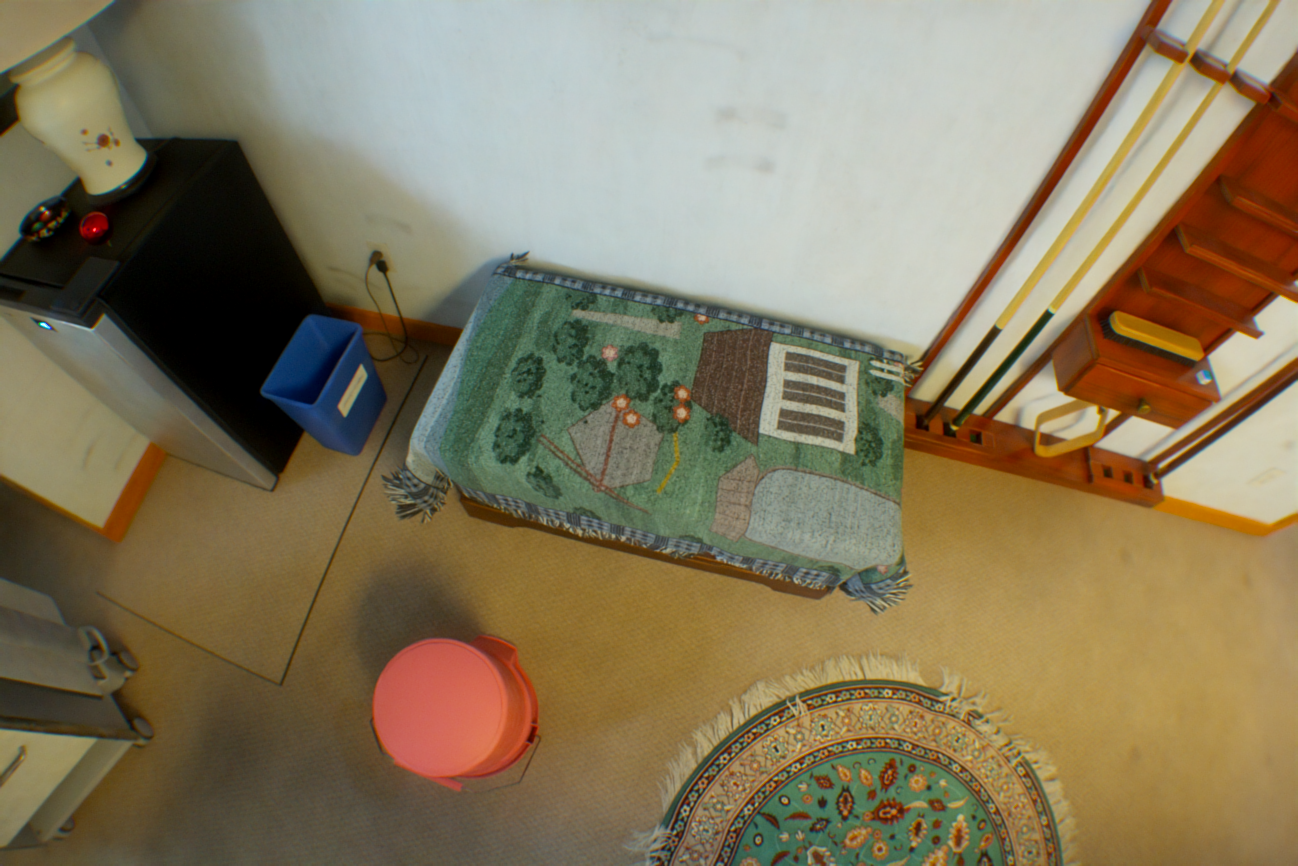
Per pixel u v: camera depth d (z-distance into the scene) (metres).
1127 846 1.119
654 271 1.351
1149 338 0.985
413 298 1.658
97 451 1.304
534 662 1.362
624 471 1.099
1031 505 1.621
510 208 1.271
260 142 1.209
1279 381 1.007
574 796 1.211
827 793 1.223
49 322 0.861
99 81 0.781
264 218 1.220
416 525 1.517
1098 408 1.205
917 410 1.464
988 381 1.244
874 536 1.051
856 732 1.295
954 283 1.144
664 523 1.140
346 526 1.497
